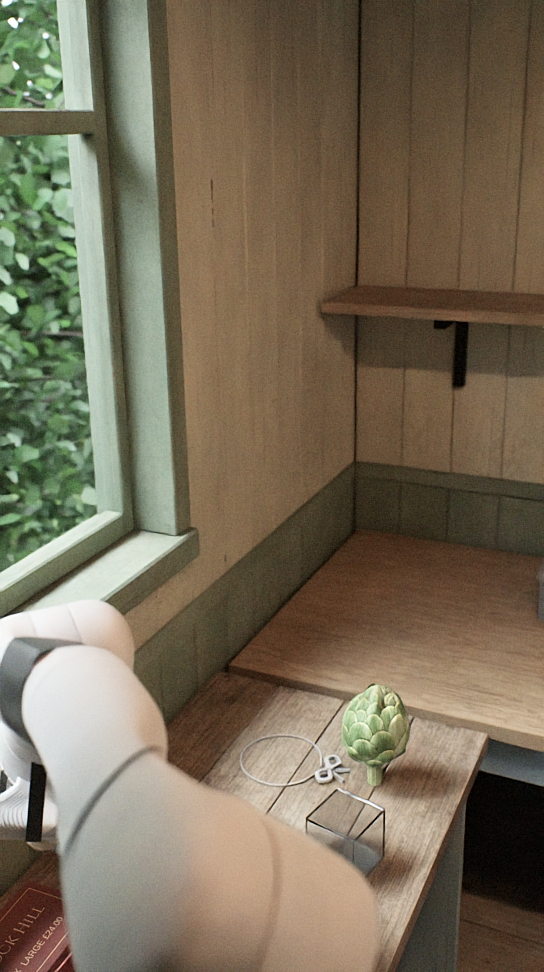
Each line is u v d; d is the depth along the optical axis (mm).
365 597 2051
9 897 1268
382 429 2297
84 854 403
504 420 2170
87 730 489
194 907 341
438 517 2305
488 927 2022
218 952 341
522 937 1995
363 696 1425
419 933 1747
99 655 587
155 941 340
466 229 2074
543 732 1586
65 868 418
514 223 2029
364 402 2295
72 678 556
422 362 2205
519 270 2053
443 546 2290
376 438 2311
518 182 2002
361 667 1787
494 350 2127
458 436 2223
